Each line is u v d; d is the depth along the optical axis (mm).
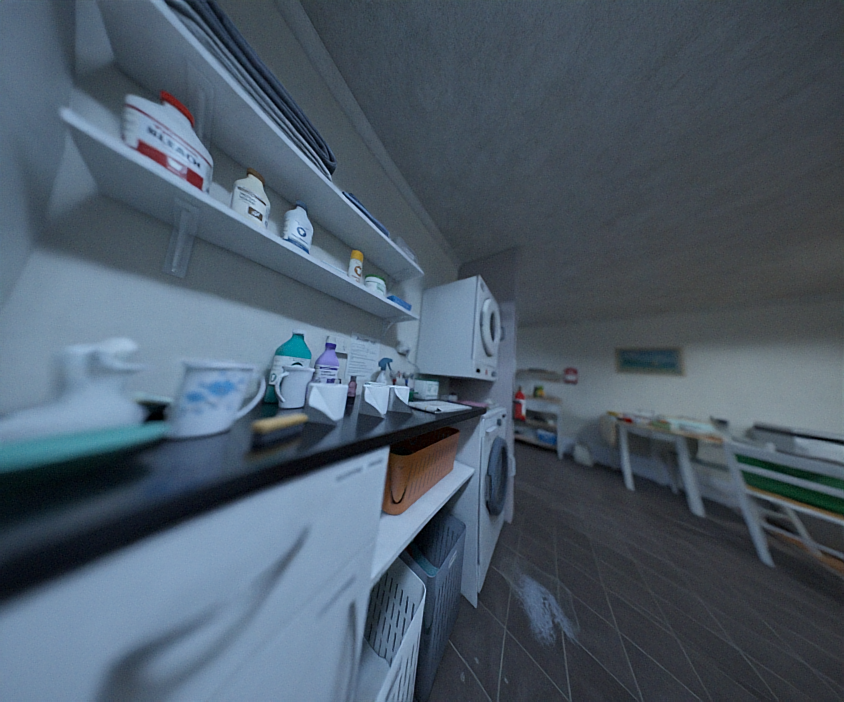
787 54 925
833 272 2079
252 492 240
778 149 1174
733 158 1182
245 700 263
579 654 873
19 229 432
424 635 709
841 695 1068
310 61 891
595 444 3032
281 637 283
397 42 850
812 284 2242
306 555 297
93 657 191
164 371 557
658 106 982
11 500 210
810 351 2395
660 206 1386
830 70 978
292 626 291
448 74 894
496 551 1189
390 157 1177
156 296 550
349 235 912
